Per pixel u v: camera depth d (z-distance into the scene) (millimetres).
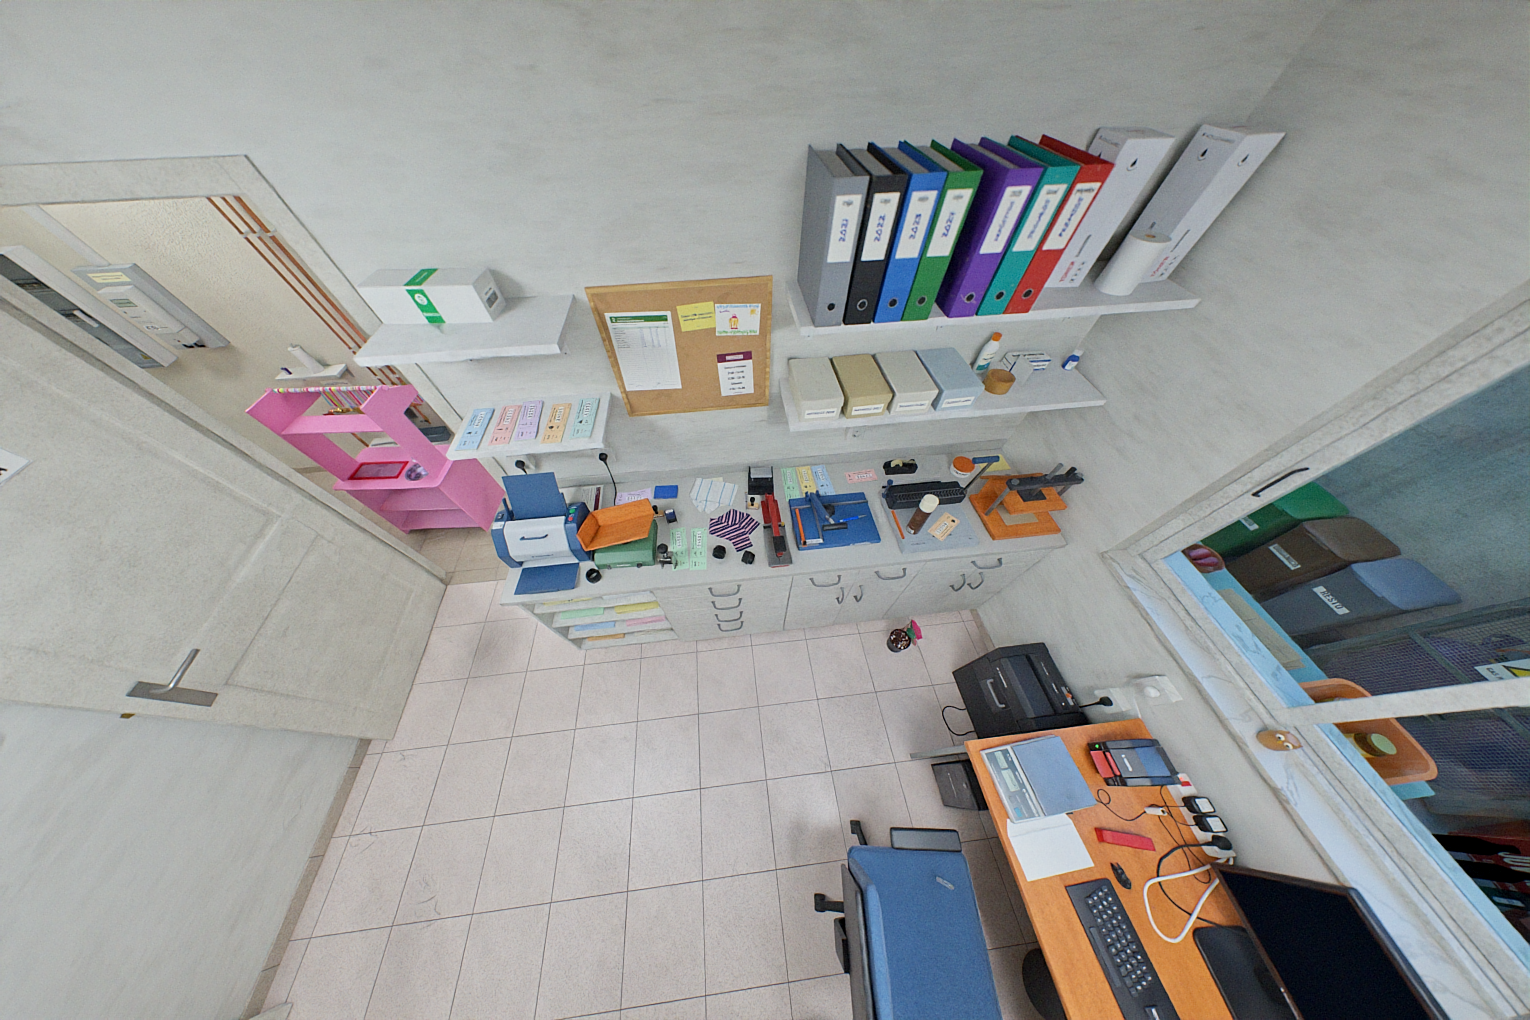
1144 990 998
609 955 1557
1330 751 1037
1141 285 1153
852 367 1370
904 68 857
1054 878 1136
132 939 1205
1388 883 930
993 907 1624
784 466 1903
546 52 785
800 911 1624
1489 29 686
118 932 1181
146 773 1264
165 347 2255
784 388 1455
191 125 813
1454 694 827
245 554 1494
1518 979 805
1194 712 1241
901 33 816
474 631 2349
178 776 1334
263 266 1989
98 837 1161
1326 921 853
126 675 1166
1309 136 898
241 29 724
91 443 1155
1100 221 1018
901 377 1332
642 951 1562
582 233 1042
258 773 1550
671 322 1257
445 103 826
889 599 2010
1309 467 1002
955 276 1003
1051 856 1160
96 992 1132
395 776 1920
